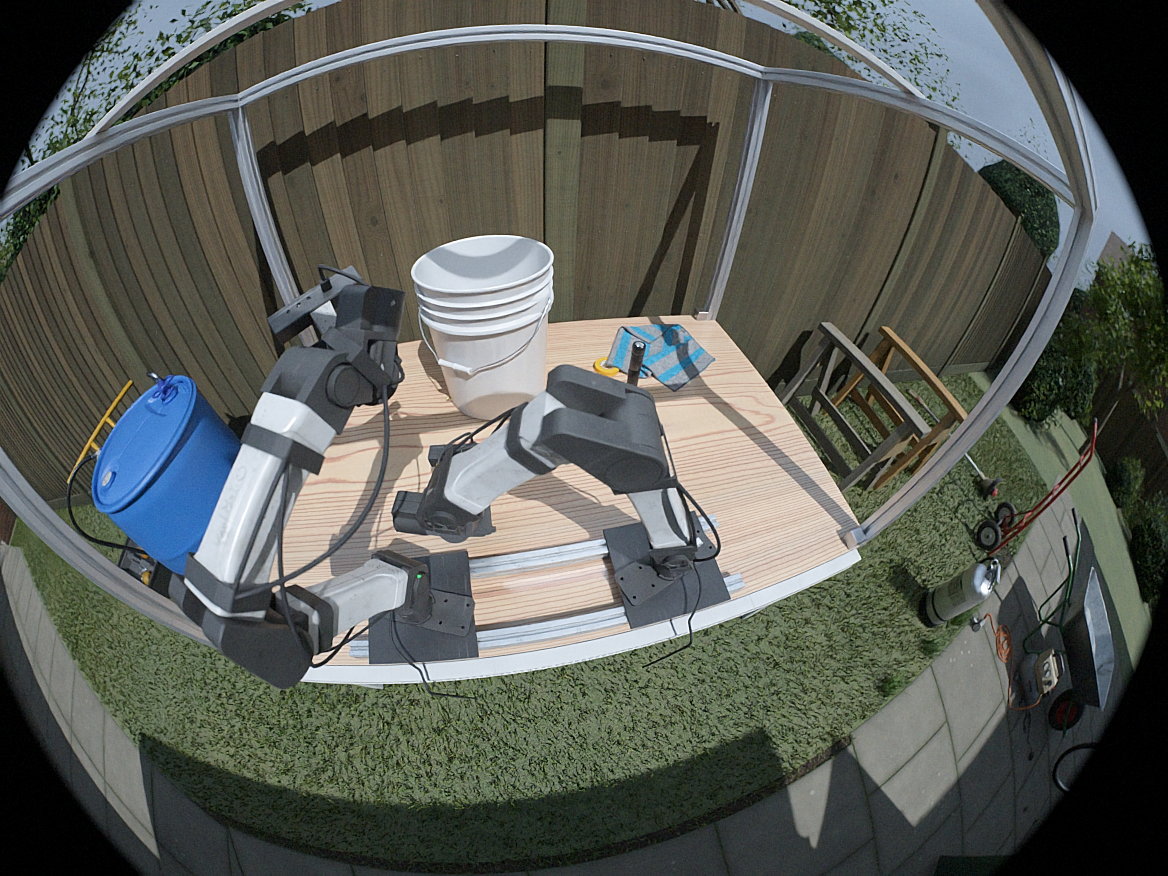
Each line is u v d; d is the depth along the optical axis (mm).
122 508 464
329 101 583
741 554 690
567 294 1234
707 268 1281
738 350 1153
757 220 1144
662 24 591
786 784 785
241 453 228
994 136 158
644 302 1347
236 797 542
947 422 1233
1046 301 195
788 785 777
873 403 2067
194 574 177
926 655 984
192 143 458
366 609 381
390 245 965
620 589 612
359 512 725
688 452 863
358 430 877
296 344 1116
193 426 668
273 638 212
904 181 992
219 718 760
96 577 180
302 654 240
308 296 346
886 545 1370
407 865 581
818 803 693
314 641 277
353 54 443
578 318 1356
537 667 553
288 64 444
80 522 1056
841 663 1059
